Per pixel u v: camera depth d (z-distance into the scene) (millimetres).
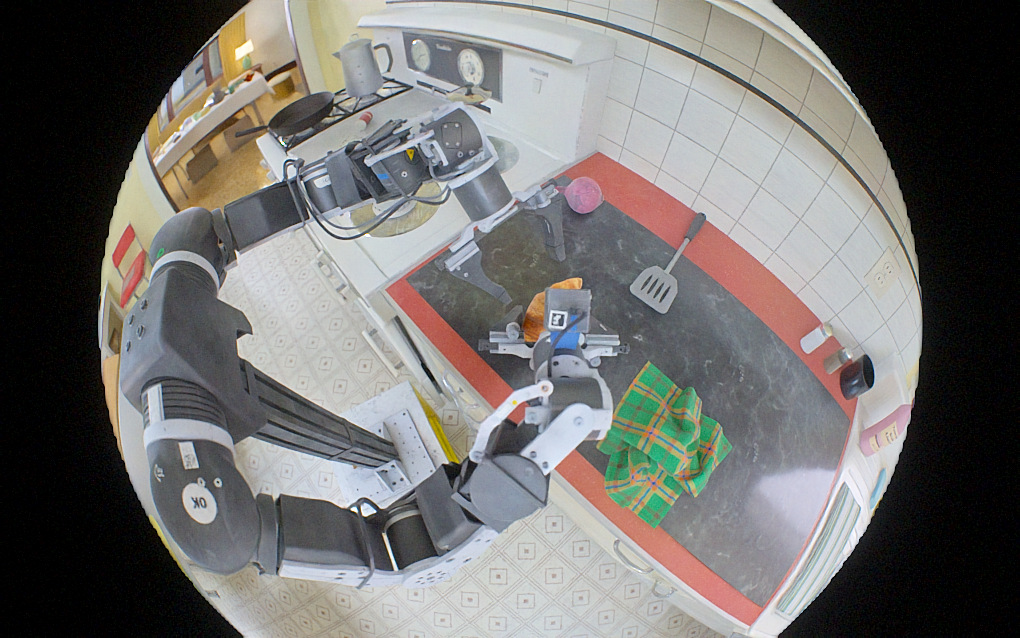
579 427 250
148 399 139
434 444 844
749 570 321
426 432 859
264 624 732
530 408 264
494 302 543
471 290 554
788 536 336
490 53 664
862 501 320
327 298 1619
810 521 339
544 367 313
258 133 2720
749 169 506
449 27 615
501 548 1091
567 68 569
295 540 180
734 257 613
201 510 127
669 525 375
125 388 126
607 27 502
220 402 208
